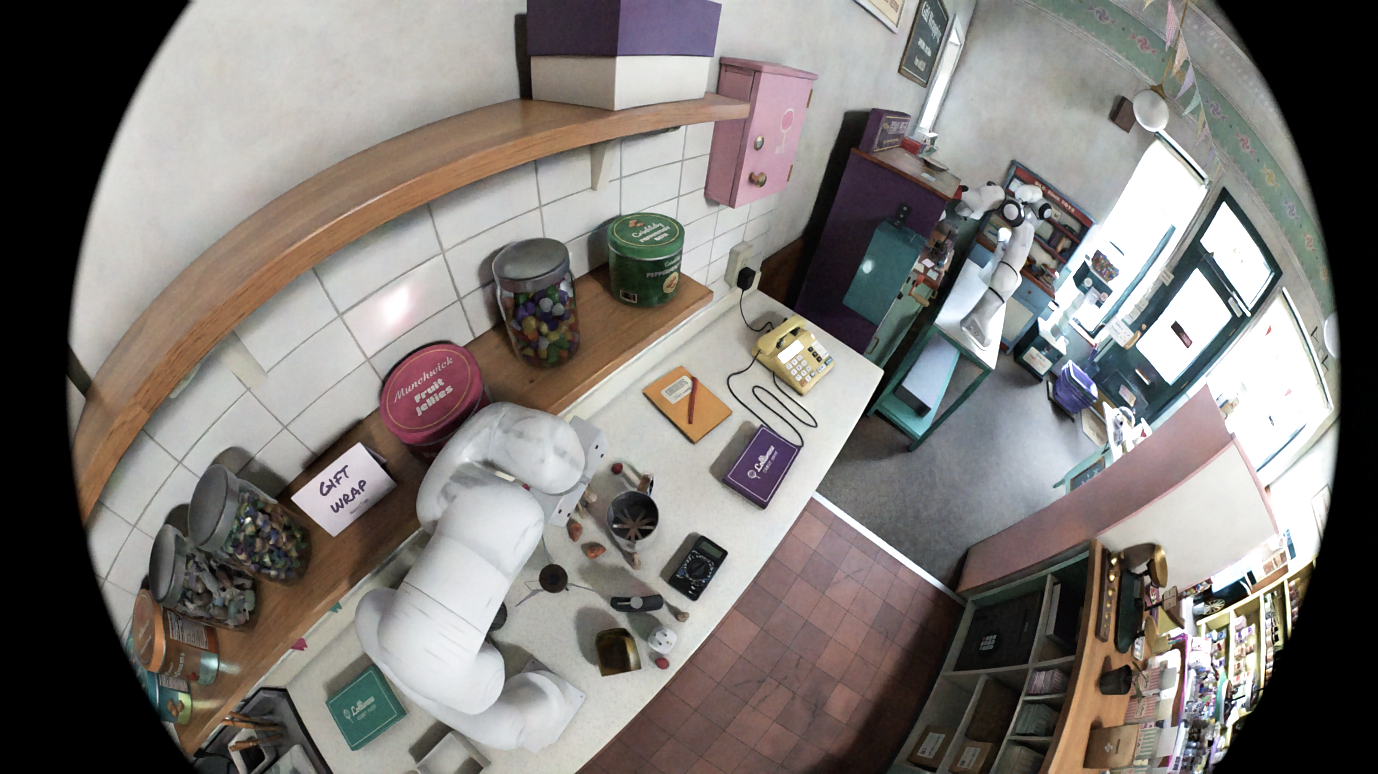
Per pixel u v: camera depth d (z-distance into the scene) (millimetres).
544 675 490
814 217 1432
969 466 2044
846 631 1394
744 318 1178
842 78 885
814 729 1100
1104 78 1140
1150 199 1407
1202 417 465
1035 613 943
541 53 268
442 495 255
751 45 550
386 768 294
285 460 283
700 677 1229
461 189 351
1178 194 1137
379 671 416
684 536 758
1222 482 346
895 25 877
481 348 494
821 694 1205
